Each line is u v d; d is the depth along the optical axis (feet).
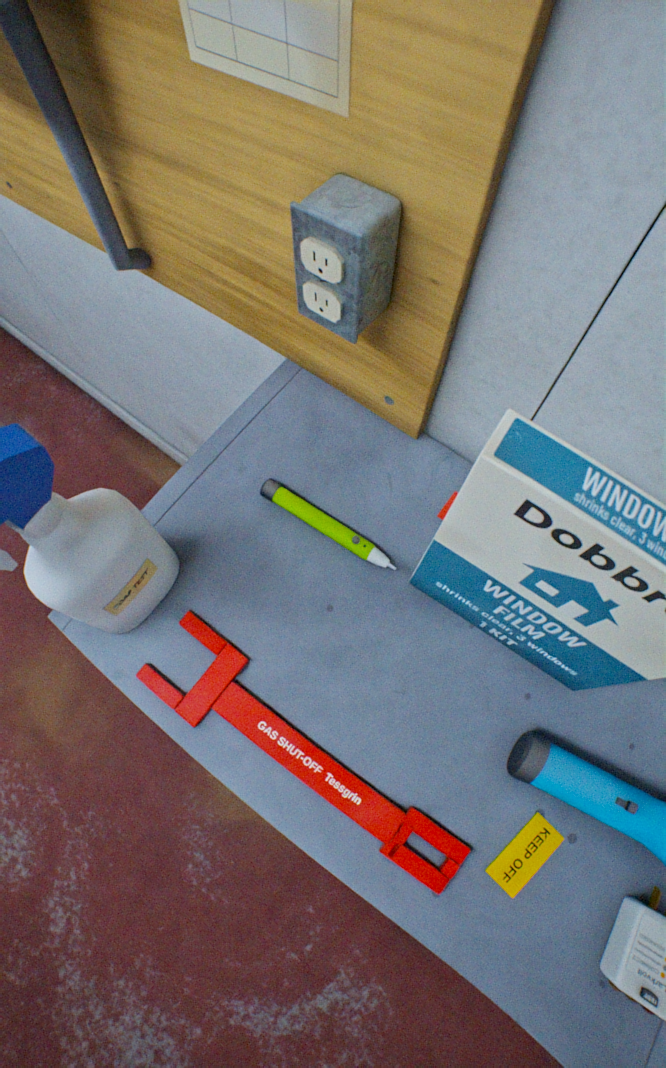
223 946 3.593
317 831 1.416
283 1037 3.364
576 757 1.353
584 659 1.260
